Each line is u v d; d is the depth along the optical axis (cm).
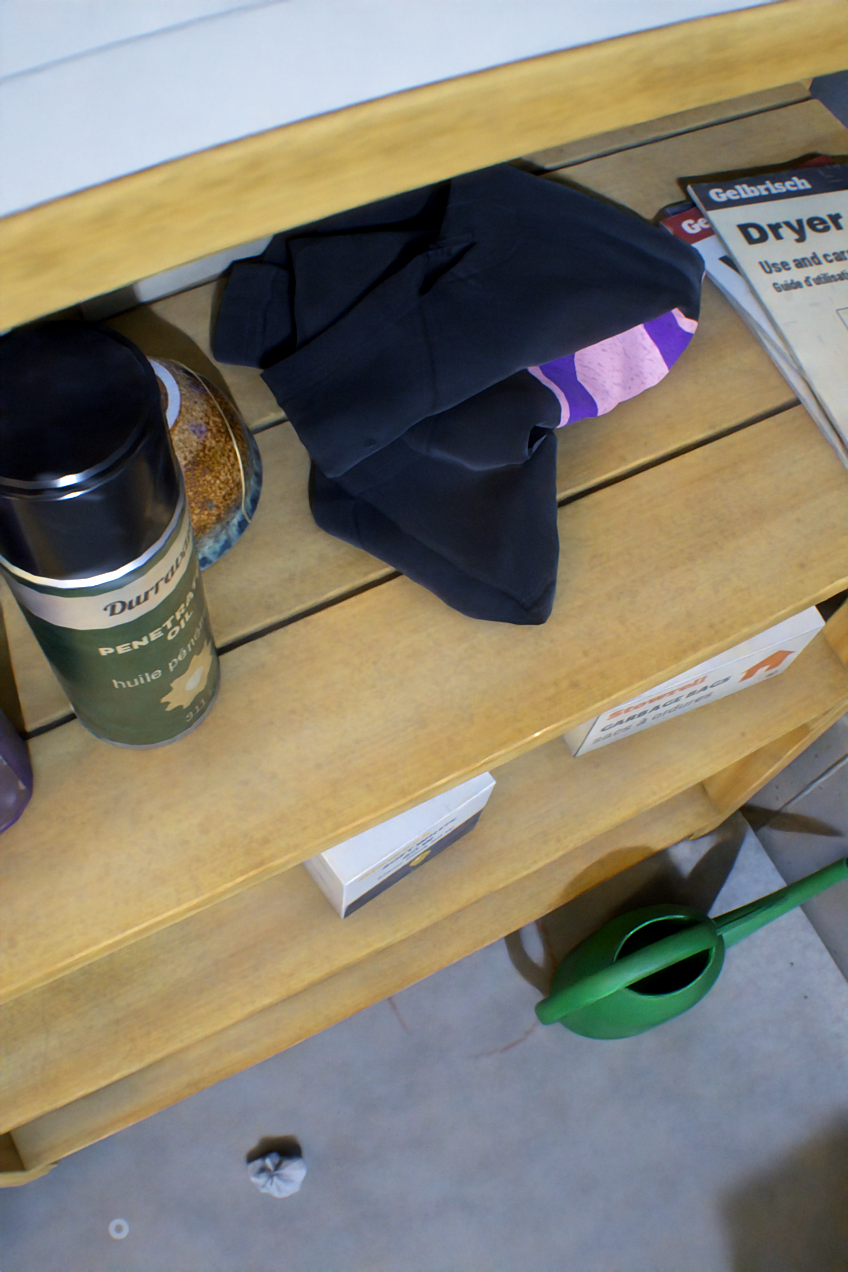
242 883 46.2
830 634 95.3
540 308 51.7
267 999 80.0
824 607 107.8
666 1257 118.2
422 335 51.4
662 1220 119.9
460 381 50.6
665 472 55.8
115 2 11.2
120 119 12.7
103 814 46.5
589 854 125.4
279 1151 120.5
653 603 52.6
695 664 52.9
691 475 55.9
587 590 52.7
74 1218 115.5
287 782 47.7
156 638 39.4
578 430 56.5
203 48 12.4
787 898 121.3
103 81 12.2
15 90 11.7
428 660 50.6
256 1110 122.2
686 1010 118.8
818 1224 120.4
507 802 87.7
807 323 59.4
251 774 47.8
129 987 79.6
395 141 15.2
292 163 14.6
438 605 51.8
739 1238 119.4
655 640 51.8
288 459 54.5
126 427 30.9
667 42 15.9
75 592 34.7
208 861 46.0
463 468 53.2
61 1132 108.7
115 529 32.6
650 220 63.4
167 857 46.0
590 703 50.3
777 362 59.1
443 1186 120.1
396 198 57.9
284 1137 121.2
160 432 32.1
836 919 129.5
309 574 52.0
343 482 52.5
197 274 58.5
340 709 49.3
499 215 55.1
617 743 90.4
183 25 11.9
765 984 132.2
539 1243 118.1
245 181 14.5
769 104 69.2
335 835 47.0
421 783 48.1
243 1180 118.8
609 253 54.1
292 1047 125.5
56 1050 77.2
